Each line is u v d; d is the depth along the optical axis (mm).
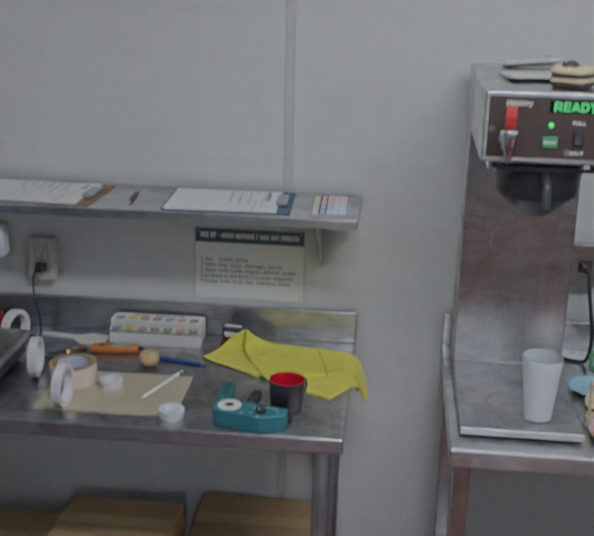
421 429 2931
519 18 2567
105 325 2900
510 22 2572
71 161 2787
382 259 2789
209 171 2760
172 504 2826
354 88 2657
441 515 2918
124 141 2757
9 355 2560
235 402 2373
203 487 3053
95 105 2734
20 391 2500
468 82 2626
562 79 2104
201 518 2873
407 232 2760
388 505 3014
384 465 2976
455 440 2269
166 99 2712
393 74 2637
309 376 2611
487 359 2619
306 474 3008
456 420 2363
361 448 2967
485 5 2565
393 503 3011
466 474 2285
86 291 2898
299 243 2794
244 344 2778
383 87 2650
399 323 2840
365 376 2898
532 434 2258
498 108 2070
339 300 2836
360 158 2711
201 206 2562
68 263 2878
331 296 2835
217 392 2521
